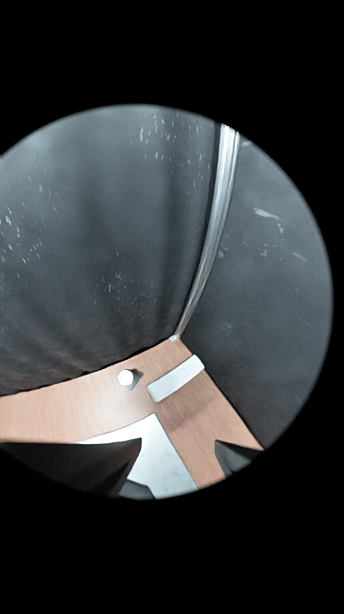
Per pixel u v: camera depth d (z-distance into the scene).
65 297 0.128
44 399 0.227
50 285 0.110
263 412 0.107
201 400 0.225
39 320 0.125
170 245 0.148
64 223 0.079
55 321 0.145
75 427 0.183
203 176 0.086
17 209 0.050
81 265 0.113
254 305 0.132
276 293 0.095
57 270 0.104
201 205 0.115
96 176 0.065
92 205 0.082
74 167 0.051
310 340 0.053
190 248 0.166
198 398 0.231
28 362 0.166
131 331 0.262
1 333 0.101
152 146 0.055
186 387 0.262
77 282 0.124
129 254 0.138
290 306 0.078
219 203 0.105
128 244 0.128
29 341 0.145
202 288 0.219
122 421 0.206
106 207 0.090
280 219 0.058
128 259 0.142
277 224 0.063
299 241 0.050
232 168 0.066
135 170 0.072
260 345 0.128
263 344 0.122
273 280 0.094
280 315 0.093
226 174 0.073
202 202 0.112
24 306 0.103
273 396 0.095
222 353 0.221
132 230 0.118
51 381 0.244
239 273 0.138
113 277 0.149
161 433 0.171
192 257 0.177
